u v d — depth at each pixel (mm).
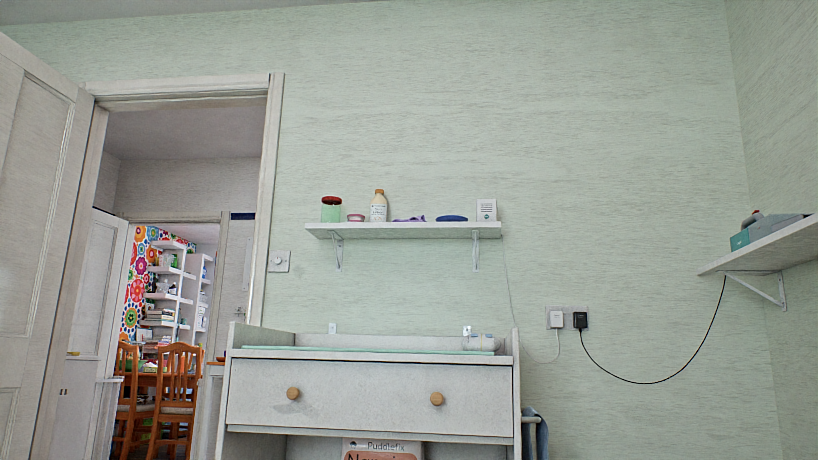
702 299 1860
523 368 1885
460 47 2221
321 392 1432
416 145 2142
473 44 2216
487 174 2073
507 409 1360
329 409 1419
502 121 2117
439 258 2020
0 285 1939
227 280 3928
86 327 3735
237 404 1455
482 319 1944
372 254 2058
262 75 2295
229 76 2316
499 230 1885
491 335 1784
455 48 2223
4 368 1940
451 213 2055
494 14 2236
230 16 2414
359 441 1750
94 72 2441
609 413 1813
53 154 2181
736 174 1946
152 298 6239
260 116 3453
